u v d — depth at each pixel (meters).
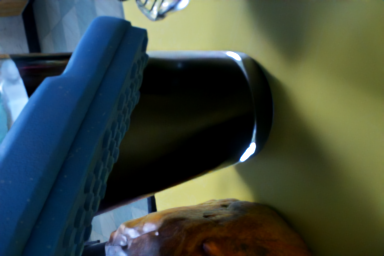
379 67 0.156
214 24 0.239
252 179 0.244
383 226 0.172
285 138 0.212
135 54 0.067
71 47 2.626
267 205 0.237
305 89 0.192
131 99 0.078
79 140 0.054
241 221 0.210
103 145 0.058
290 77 0.199
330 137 0.186
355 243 0.187
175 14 0.272
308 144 0.199
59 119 0.054
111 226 2.759
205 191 0.294
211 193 0.287
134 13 0.322
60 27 2.728
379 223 0.173
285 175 0.219
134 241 0.230
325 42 0.176
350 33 0.164
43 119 0.054
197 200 0.306
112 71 0.063
